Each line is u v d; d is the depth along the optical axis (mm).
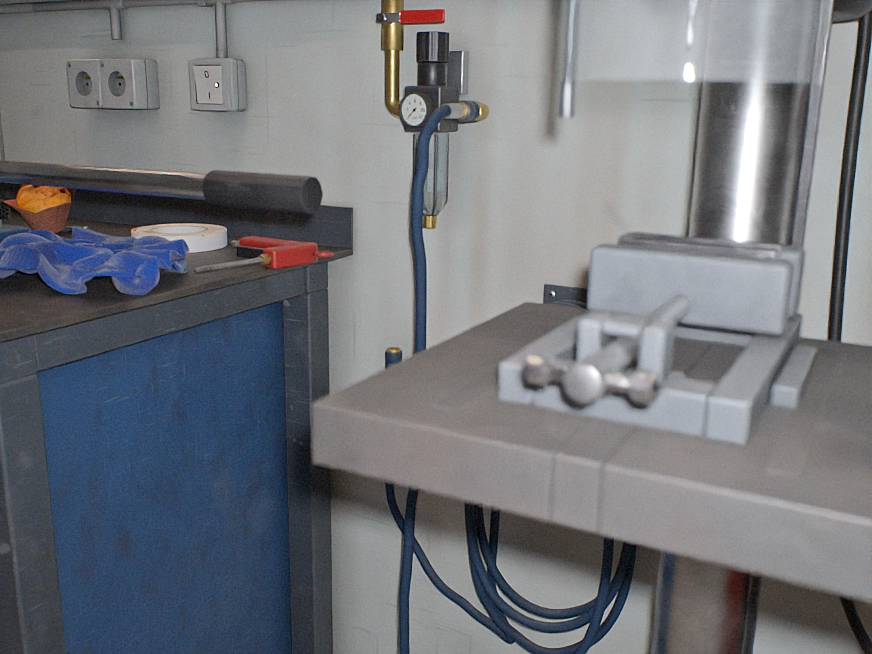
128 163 1471
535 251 1152
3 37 1551
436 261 1227
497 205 1164
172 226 1304
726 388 434
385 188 1241
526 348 500
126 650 1097
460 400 475
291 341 1288
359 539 1404
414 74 1181
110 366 1013
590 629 1133
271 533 1336
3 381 835
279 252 1106
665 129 1039
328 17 1226
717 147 678
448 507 1307
